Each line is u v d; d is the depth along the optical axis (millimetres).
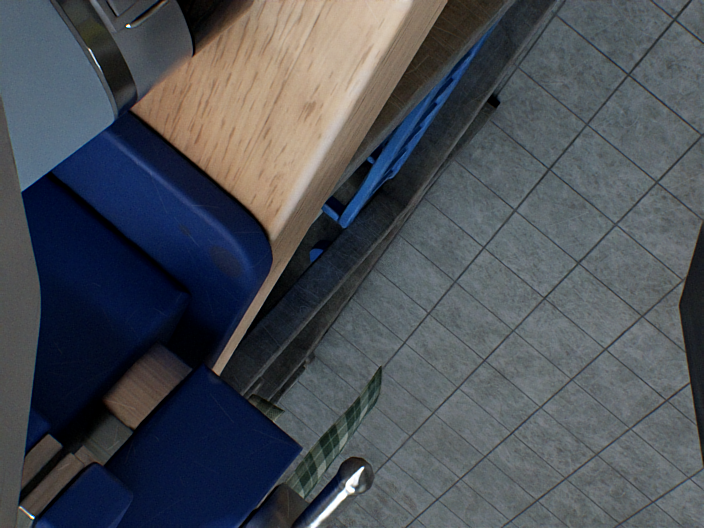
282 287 2174
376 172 1459
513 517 2338
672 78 1576
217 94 487
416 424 2326
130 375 546
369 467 495
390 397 2319
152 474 515
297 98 464
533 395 2094
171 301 545
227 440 529
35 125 393
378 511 2584
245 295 531
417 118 1374
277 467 532
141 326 536
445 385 2207
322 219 2004
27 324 79
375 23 421
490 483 2312
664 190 1689
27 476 467
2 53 380
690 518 2067
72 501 468
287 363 2248
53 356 521
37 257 535
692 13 1506
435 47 939
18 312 77
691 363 79
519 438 2184
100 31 391
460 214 1928
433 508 2466
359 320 2228
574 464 2146
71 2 385
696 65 1546
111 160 523
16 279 76
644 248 1769
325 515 519
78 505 468
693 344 79
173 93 501
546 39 1644
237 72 473
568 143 1729
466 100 1473
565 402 2061
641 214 1735
